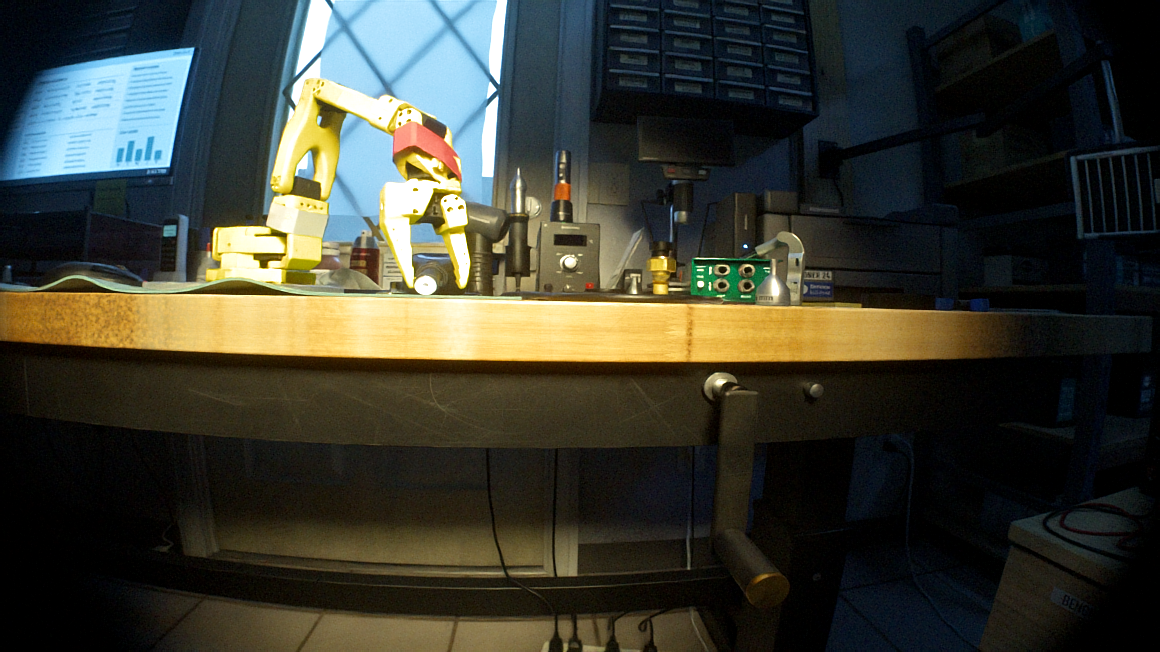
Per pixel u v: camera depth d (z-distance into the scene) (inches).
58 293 9.74
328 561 40.85
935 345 12.49
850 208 44.18
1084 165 17.89
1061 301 47.51
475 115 41.91
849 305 18.51
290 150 15.98
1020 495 32.68
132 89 25.39
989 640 12.26
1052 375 33.33
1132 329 13.73
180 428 11.01
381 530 41.59
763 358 11.86
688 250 43.14
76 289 10.56
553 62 42.58
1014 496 33.26
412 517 41.92
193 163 37.42
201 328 10.28
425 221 15.32
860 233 24.00
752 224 24.37
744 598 26.98
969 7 46.95
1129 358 34.42
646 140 30.62
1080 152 18.75
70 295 9.77
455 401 11.88
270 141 39.28
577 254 28.45
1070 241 31.04
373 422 11.65
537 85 42.46
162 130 25.81
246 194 39.60
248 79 39.23
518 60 42.20
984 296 45.88
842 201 43.74
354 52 40.46
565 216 30.62
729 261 16.18
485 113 42.00
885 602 35.34
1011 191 42.30
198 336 10.27
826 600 22.71
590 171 41.77
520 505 43.05
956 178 46.57
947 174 46.42
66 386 10.52
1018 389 13.95
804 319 11.98
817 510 22.78
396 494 41.73
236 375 11.20
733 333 11.76
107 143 25.28
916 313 12.39
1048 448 49.26
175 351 10.29
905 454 42.79
